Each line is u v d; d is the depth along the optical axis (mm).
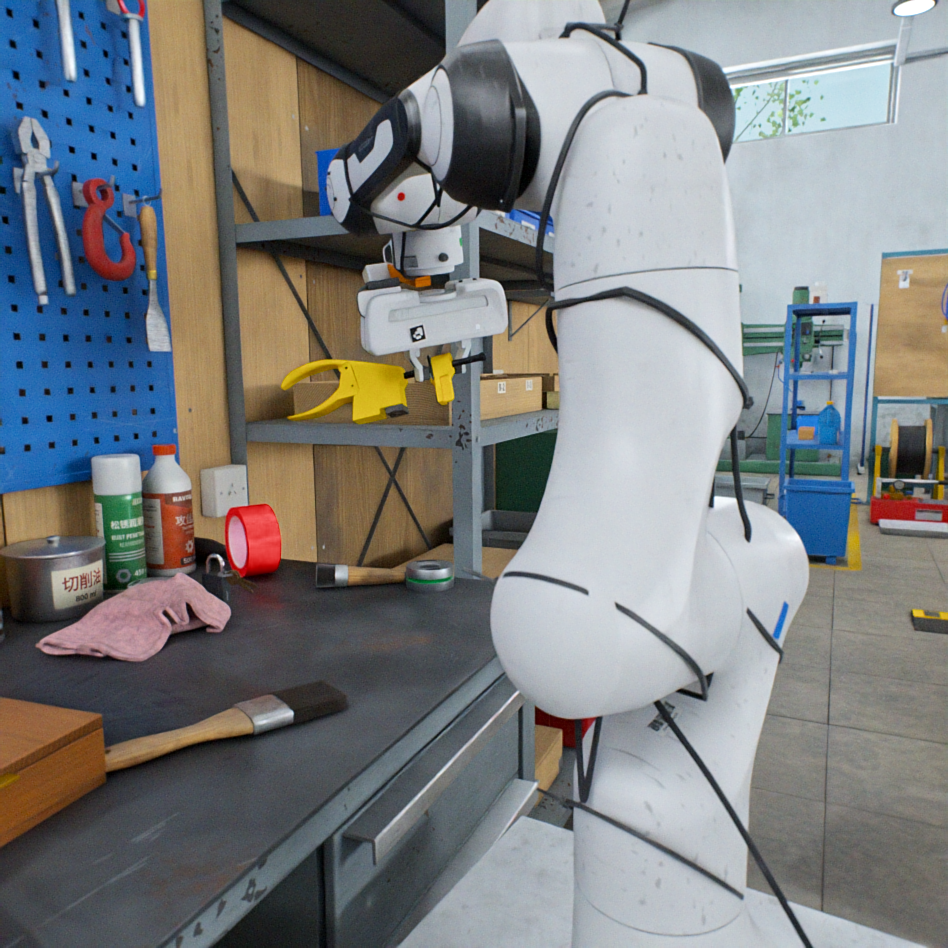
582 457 469
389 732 737
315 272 1768
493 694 1033
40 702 818
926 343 6167
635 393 457
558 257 493
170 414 1377
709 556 463
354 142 839
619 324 459
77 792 634
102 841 579
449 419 1426
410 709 785
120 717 779
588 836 517
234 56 1514
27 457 1143
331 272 1823
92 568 1100
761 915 720
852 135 8122
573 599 419
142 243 1267
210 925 532
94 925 495
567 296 485
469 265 1295
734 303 474
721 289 463
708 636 456
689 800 486
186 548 1289
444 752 882
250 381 1590
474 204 557
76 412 1211
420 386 1441
